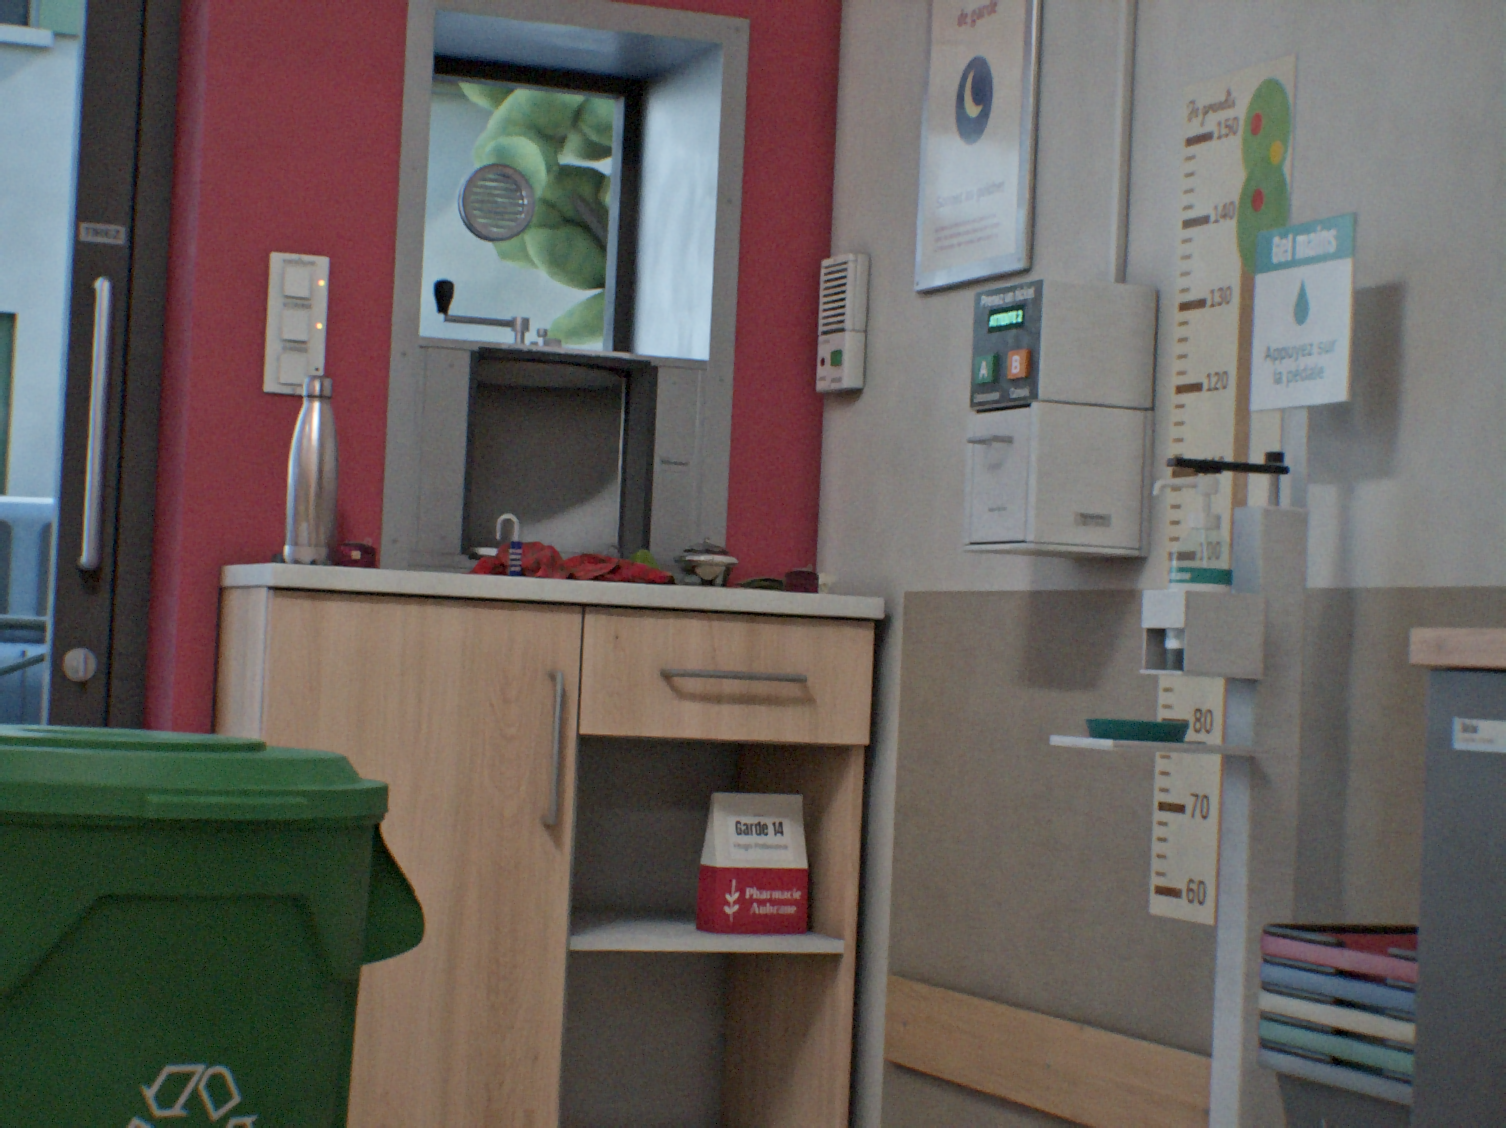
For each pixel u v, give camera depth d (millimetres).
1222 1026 3437
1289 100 3684
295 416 4613
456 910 4389
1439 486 3360
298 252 4618
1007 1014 4187
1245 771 3422
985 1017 4247
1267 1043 3014
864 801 4692
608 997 4973
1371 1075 2850
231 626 4508
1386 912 3406
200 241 4566
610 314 5202
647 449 4808
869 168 4806
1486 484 3281
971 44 4462
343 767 3091
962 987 4352
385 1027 4350
